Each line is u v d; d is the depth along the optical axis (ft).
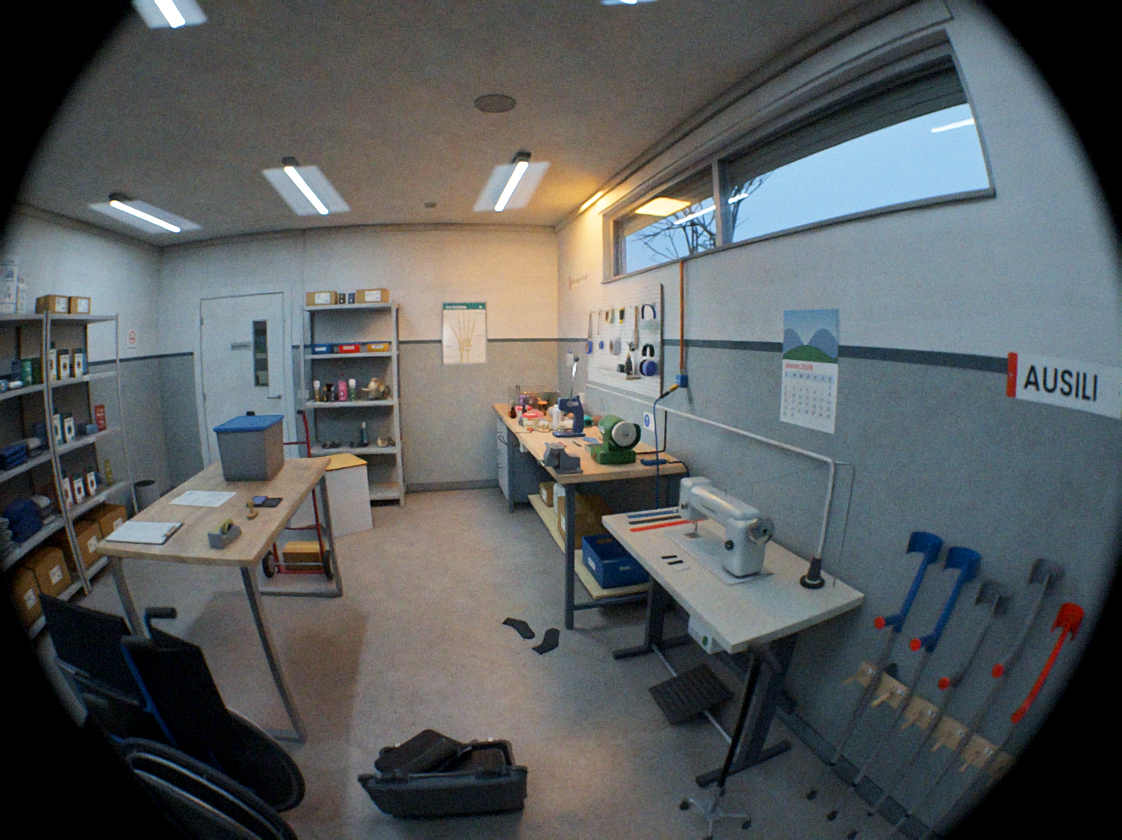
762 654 3.225
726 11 3.877
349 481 11.769
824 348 4.878
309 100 5.629
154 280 11.997
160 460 12.609
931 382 3.464
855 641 4.183
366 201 11.514
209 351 13.228
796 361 5.366
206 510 5.281
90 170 4.908
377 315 14.672
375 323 14.688
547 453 7.625
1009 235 2.408
